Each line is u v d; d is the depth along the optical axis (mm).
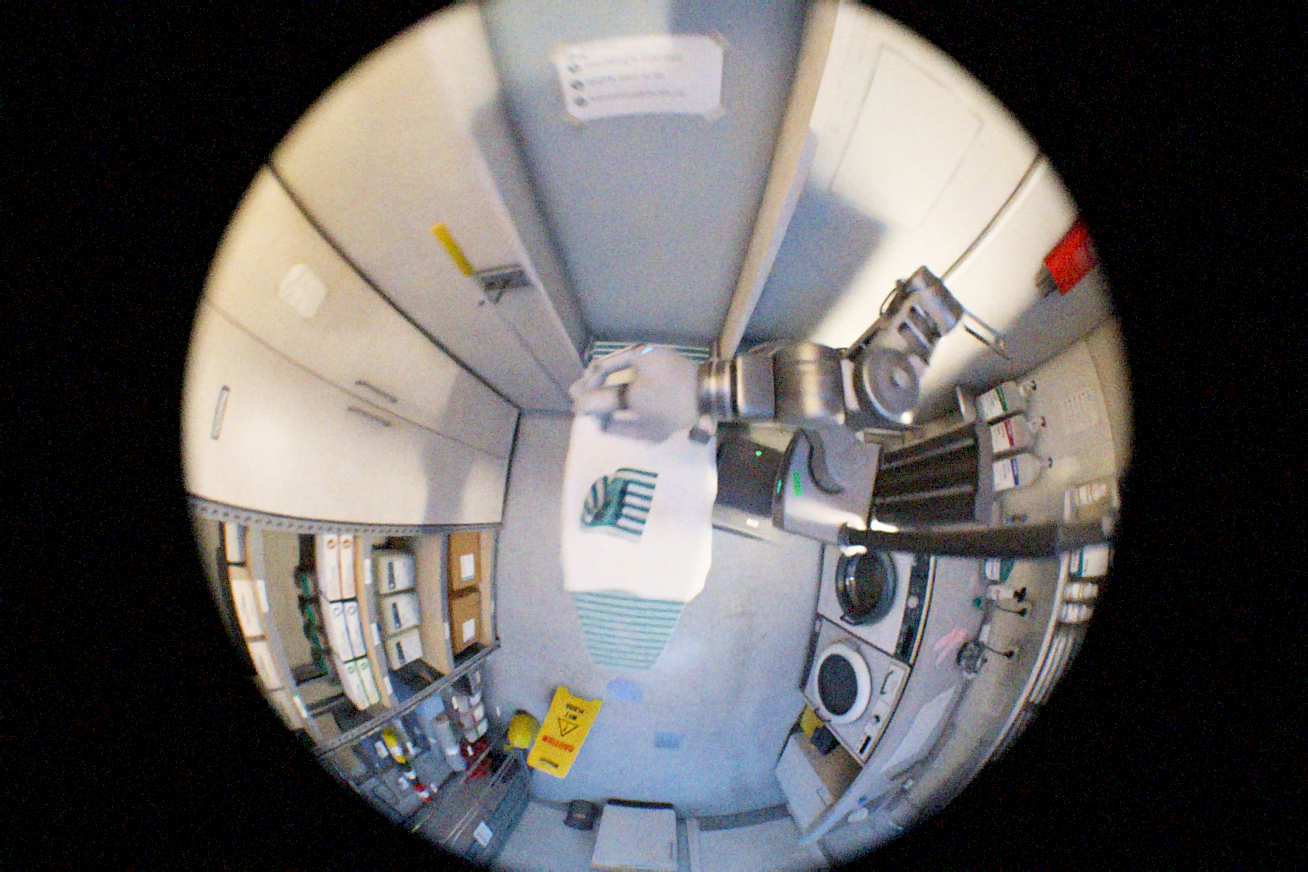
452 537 1062
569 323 607
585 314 675
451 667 708
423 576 831
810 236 370
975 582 425
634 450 647
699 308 625
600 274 531
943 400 830
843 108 114
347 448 427
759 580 1318
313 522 288
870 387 175
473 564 1183
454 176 239
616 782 783
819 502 568
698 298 590
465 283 527
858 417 207
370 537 509
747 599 1288
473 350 869
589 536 590
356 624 349
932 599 470
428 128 121
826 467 523
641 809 574
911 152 121
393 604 630
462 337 777
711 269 497
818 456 558
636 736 984
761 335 712
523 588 1310
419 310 596
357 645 308
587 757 888
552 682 1118
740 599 1290
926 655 376
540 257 405
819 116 110
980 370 530
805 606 1251
